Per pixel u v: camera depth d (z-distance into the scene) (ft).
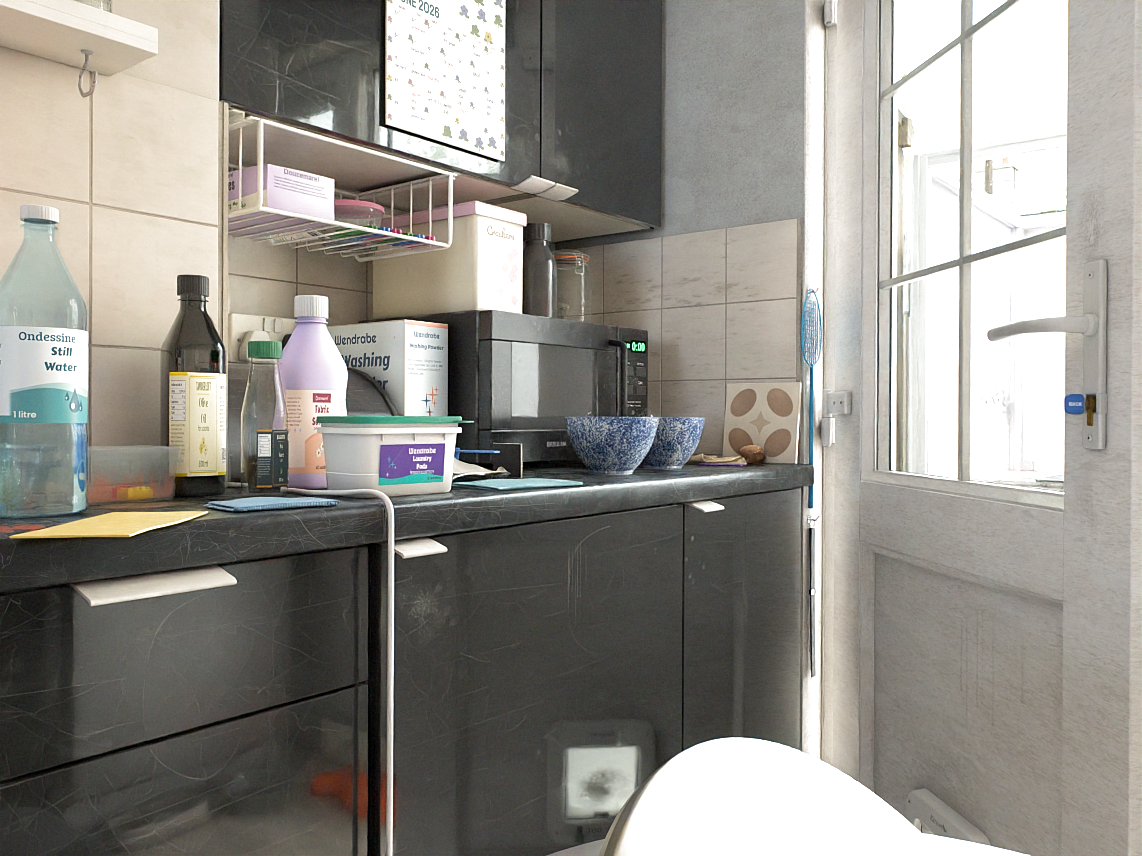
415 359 4.839
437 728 3.468
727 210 6.309
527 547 3.857
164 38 3.623
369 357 4.948
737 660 5.265
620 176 6.164
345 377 3.827
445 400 5.011
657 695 4.627
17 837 2.346
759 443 6.048
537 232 5.469
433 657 3.450
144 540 2.528
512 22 5.330
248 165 4.942
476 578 3.624
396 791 3.315
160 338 3.592
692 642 4.884
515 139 5.357
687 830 0.999
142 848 2.597
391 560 3.158
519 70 5.379
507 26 5.298
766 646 5.543
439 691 3.474
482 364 4.945
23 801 2.357
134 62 3.288
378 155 4.595
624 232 6.705
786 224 6.016
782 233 6.033
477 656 3.631
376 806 3.268
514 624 3.797
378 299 5.547
